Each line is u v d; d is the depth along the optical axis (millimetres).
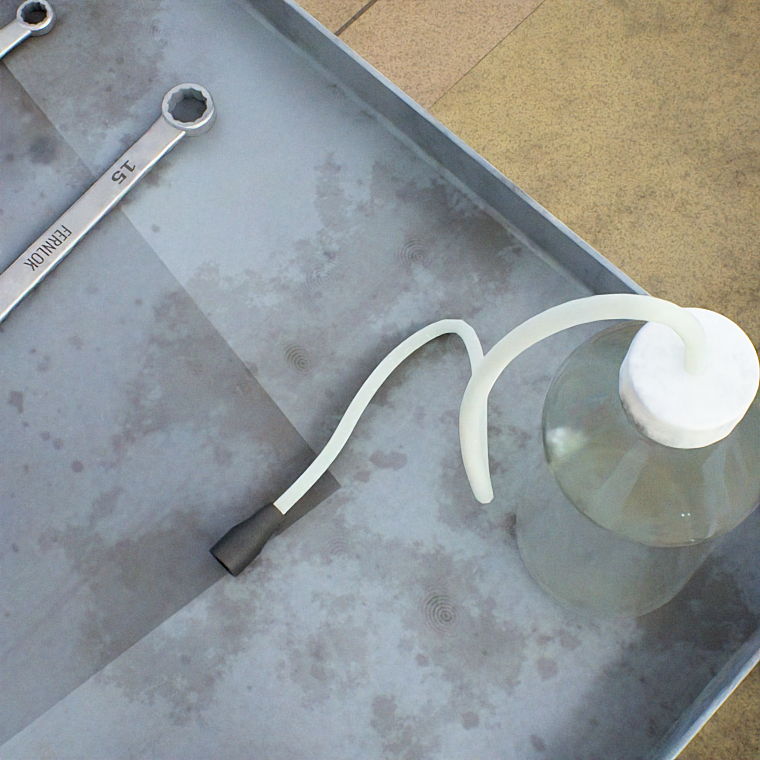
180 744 507
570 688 511
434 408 551
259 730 508
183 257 578
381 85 574
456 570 528
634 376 356
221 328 566
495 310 565
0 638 523
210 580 529
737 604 520
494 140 1559
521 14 1616
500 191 562
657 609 520
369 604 524
